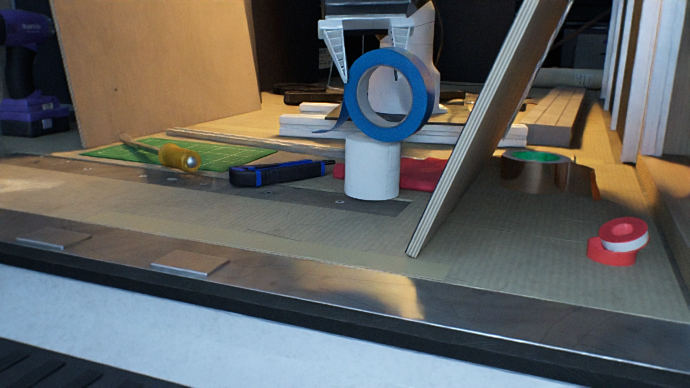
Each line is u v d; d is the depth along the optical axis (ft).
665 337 1.442
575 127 4.746
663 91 3.091
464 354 1.398
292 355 1.644
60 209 2.283
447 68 8.958
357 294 1.627
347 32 2.210
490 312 1.545
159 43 4.006
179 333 1.769
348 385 1.558
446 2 8.746
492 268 1.832
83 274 1.767
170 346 1.729
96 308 1.864
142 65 3.838
